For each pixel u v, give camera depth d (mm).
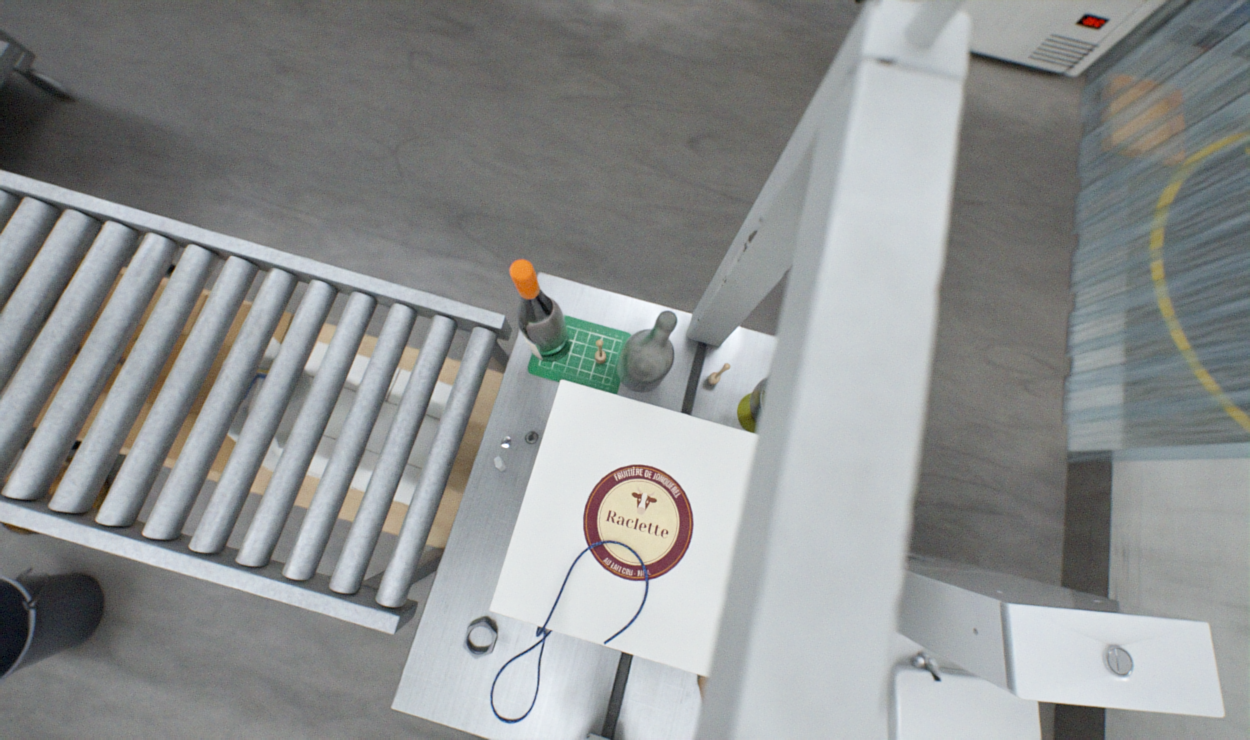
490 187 1871
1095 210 1921
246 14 2029
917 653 1147
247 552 772
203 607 1503
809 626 213
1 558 1520
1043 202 1923
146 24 2004
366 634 1498
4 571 1512
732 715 209
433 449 828
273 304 872
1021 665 785
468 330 952
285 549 1549
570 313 897
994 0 1830
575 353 876
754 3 2116
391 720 1446
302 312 864
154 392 1258
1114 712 1345
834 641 212
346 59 1990
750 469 279
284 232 1804
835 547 221
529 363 870
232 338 1298
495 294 1769
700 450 716
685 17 2088
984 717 1073
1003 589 952
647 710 749
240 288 883
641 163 1914
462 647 762
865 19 299
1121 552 1437
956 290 1823
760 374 879
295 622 1501
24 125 1879
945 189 266
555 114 1956
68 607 1389
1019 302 1819
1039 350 1776
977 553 1604
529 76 1995
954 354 1764
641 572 674
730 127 1964
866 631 213
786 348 274
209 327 852
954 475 1662
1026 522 1632
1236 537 1193
